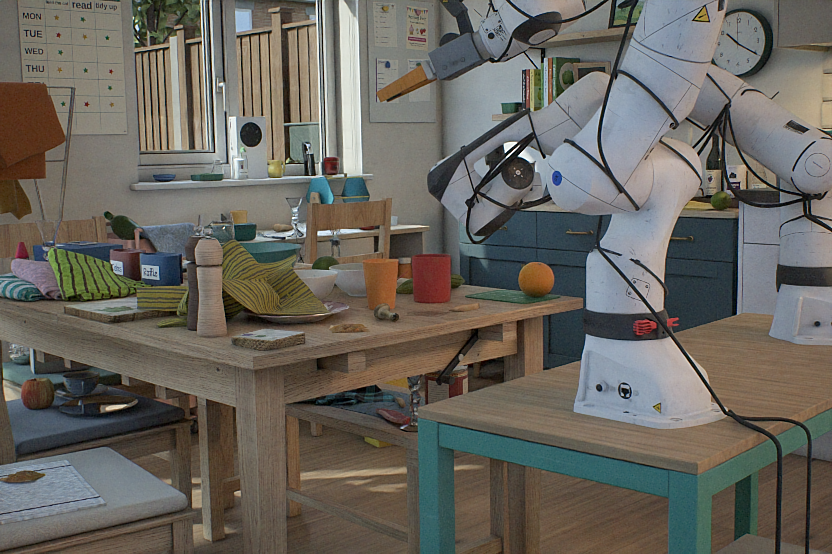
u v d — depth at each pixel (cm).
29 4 398.1
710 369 178.6
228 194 465.1
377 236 502.6
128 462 207.7
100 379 288.6
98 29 417.6
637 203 149.5
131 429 241.9
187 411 307.4
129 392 269.2
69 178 414.5
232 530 304.7
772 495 325.6
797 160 192.7
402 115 530.9
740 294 369.5
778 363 182.3
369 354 198.9
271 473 183.0
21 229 319.9
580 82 209.9
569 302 224.6
